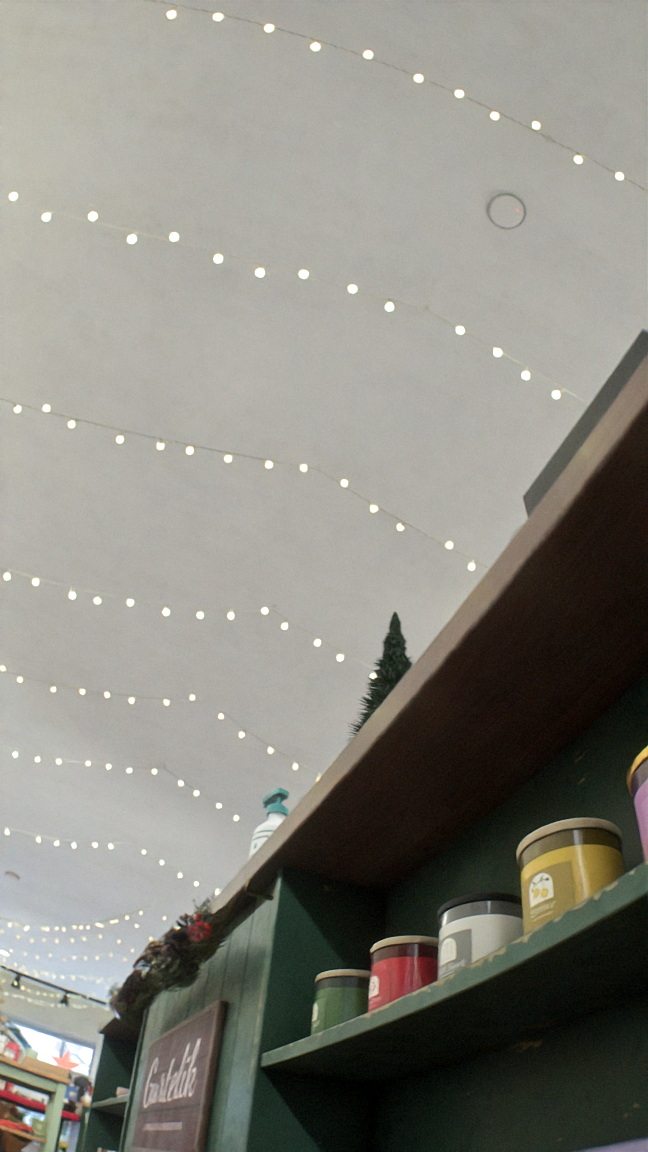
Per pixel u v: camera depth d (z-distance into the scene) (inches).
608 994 15.30
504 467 86.05
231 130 61.43
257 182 65.35
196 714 121.66
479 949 18.12
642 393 16.09
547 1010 16.14
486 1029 17.50
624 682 22.07
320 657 109.95
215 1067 28.39
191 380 81.48
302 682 113.98
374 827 28.65
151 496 92.81
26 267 71.97
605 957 13.32
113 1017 59.48
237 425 85.16
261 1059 24.06
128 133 61.49
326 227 68.42
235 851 153.44
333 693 115.13
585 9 48.35
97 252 70.94
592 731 23.35
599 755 22.42
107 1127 58.05
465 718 23.67
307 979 27.68
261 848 33.05
